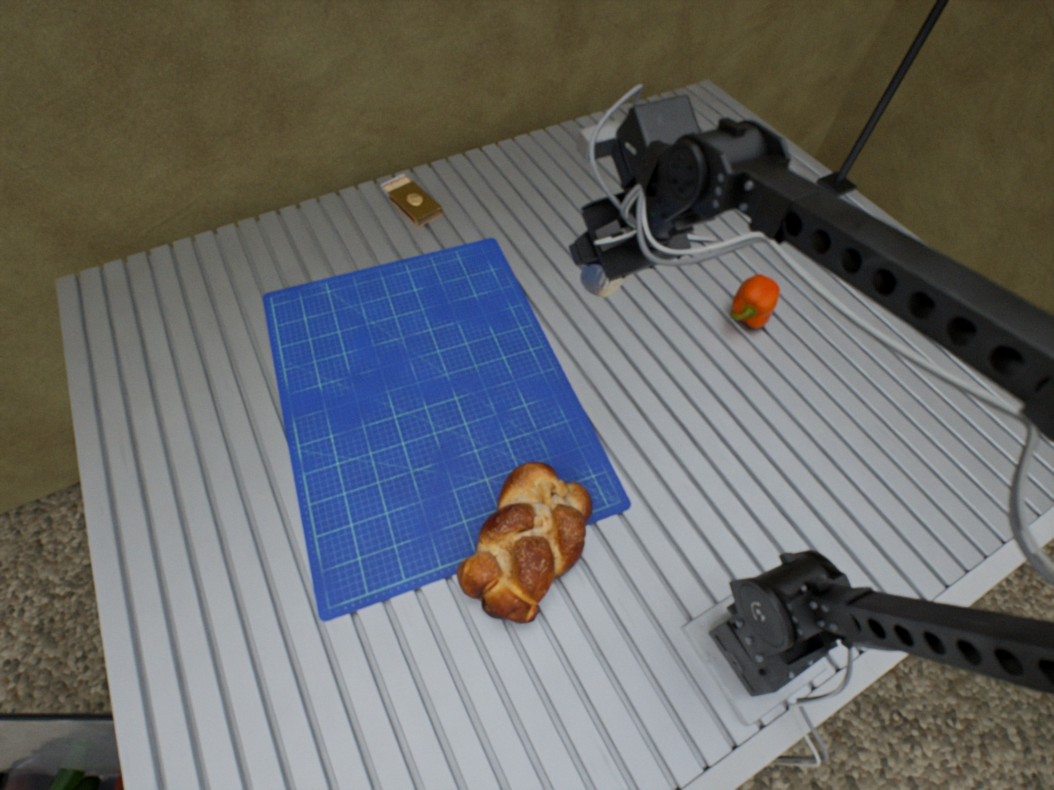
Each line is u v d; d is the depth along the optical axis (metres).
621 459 0.837
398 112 1.339
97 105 1.029
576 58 1.469
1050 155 1.711
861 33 1.960
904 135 2.075
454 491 0.800
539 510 0.732
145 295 0.994
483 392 0.893
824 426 0.876
